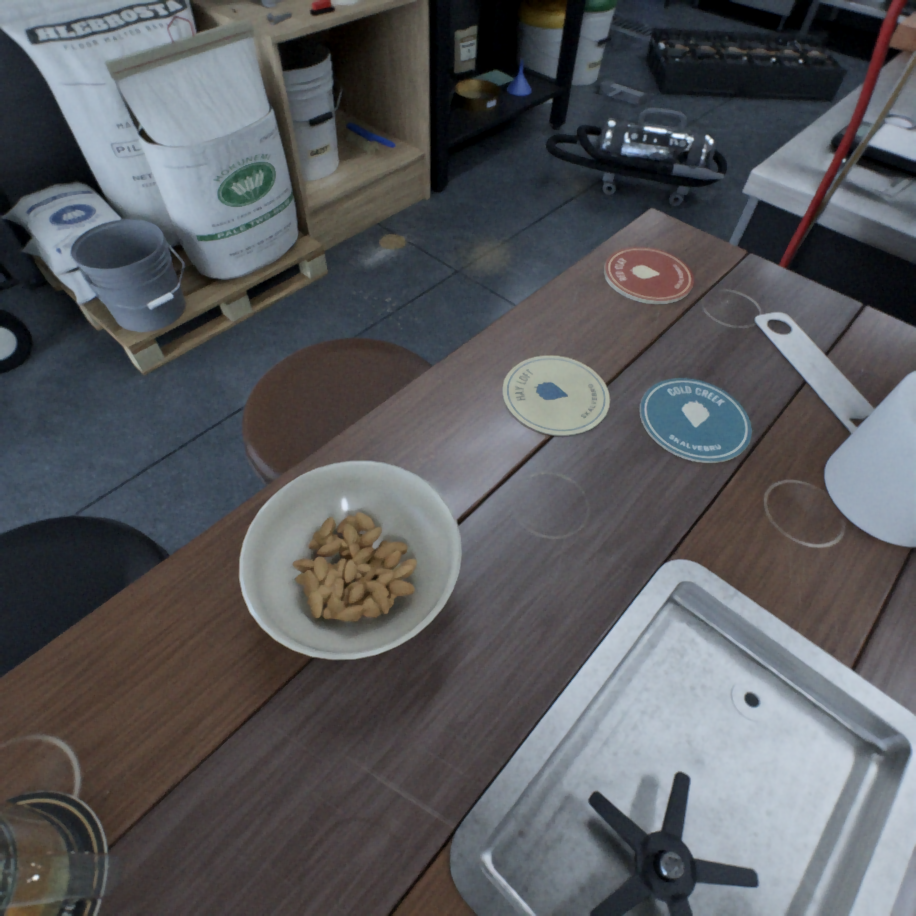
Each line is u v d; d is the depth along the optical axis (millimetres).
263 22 1651
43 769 341
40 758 344
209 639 389
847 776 375
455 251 2237
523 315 599
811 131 1033
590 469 484
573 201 2482
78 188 1826
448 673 381
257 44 1652
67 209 1743
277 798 336
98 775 340
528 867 341
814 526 458
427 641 393
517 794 339
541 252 2252
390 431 502
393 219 2356
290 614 377
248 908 305
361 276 2125
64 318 1938
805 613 414
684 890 319
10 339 1742
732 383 550
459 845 323
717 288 637
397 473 415
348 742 354
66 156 1872
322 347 969
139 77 1441
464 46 2682
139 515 1499
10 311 1951
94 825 323
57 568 714
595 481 477
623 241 686
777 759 380
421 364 956
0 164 1758
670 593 418
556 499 465
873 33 3843
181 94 1507
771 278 651
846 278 949
